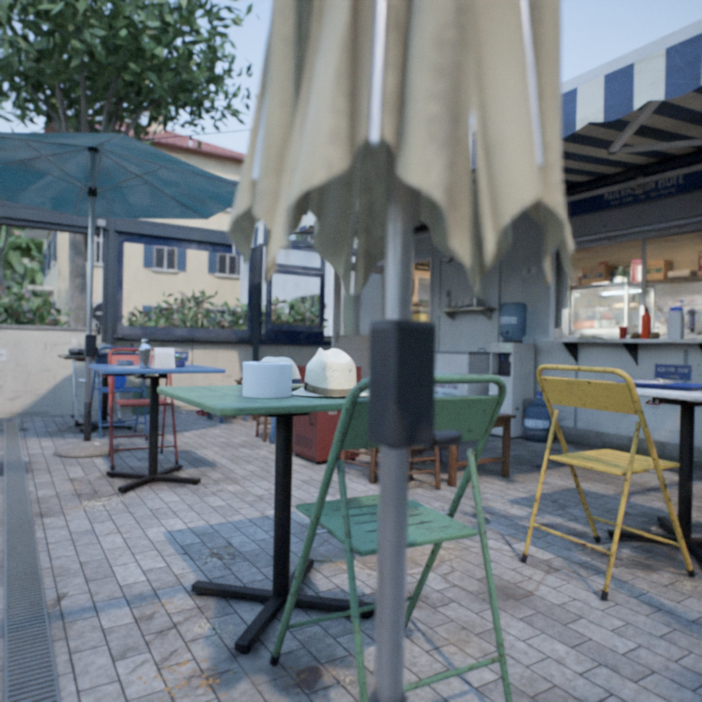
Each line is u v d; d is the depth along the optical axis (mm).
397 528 770
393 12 607
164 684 1454
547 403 2420
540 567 2291
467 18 597
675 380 4537
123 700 1385
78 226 6494
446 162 583
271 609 1793
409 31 610
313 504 1556
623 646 1693
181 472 3803
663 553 2482
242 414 1460
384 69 600
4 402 6207
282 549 1882
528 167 583
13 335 6243
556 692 1458
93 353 4401
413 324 763
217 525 2722
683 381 4482
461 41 597
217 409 1444
